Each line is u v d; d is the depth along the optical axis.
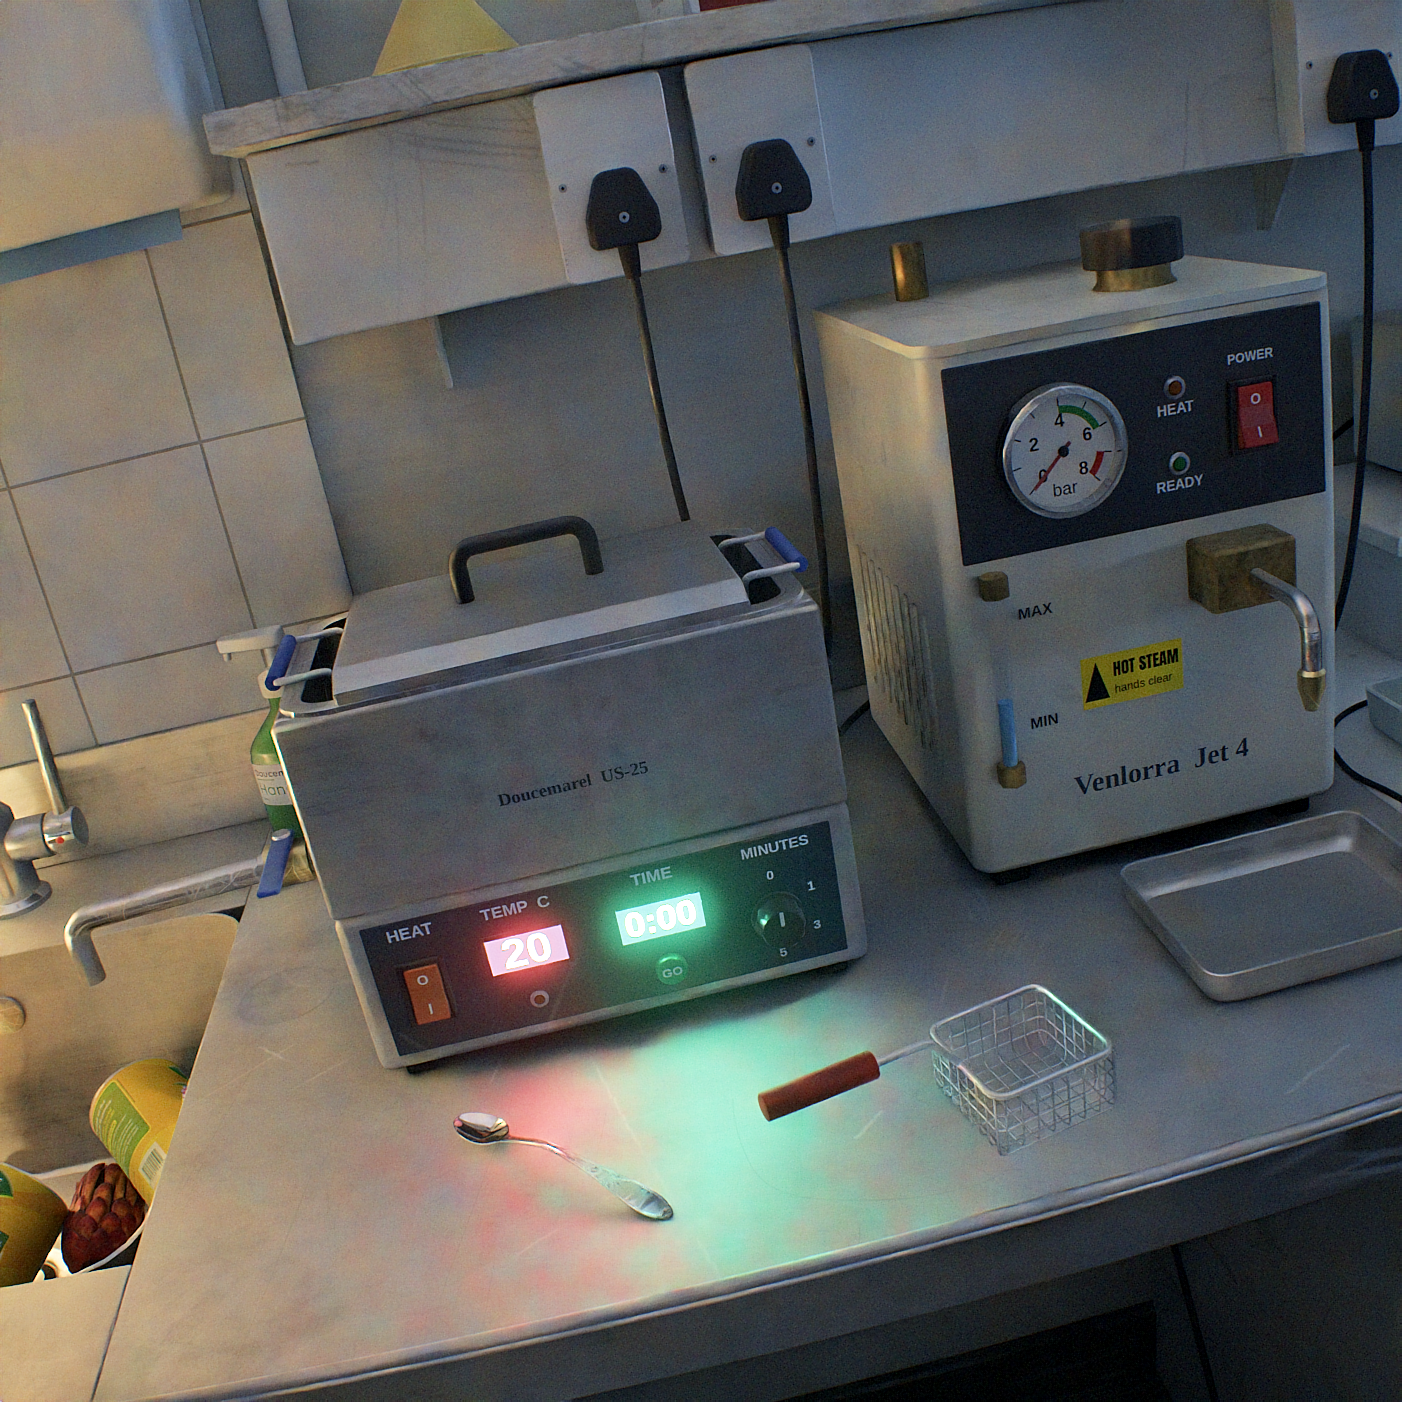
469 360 0.997
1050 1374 1.436
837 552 1.086
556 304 0.991
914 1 0.742
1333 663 0.753
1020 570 0.708
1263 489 0.706
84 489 0.982
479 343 0.994
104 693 1.038
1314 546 0.722
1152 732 0.751
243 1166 0.675
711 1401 1.403
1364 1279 0.925
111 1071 0.979
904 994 0.710
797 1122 0.633
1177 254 0.718
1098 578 0.715
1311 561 0.725
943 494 0.691
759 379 1.029
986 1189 0.568
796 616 0.654
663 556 0.723
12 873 0.995
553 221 0.812
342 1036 0.772
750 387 1.031
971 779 0.753
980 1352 1.422
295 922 0.912
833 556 1.087
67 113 0.777
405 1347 0.544
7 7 0.750
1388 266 1.058
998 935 0.744
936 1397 1.424
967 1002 0.693
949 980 0.714
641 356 1.012
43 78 0.767
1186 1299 1.259
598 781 0.670
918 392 0.679
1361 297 1.065
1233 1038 0.624
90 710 1.042
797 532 1.076
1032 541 0.702
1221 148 0.845
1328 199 1.032
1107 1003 0.669
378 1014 0.698
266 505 1.004
